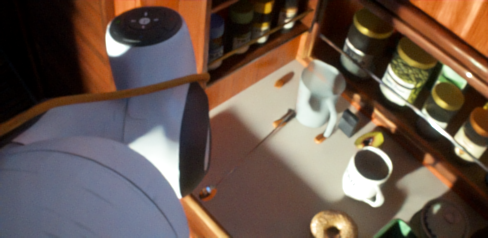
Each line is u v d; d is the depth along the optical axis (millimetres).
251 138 935
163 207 175
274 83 1038
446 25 755
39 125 373
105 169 163
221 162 891
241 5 757
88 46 885
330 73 1011
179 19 420
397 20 799
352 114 930
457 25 738
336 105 1017
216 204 833
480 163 830
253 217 824
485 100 1059
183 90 415
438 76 1019
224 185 860
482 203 835
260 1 770
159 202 175
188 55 431
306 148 934
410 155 950
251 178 876
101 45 825
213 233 764
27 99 2087
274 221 823
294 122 973
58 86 1293
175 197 200
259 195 854
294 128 963
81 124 387
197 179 412
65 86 1213
